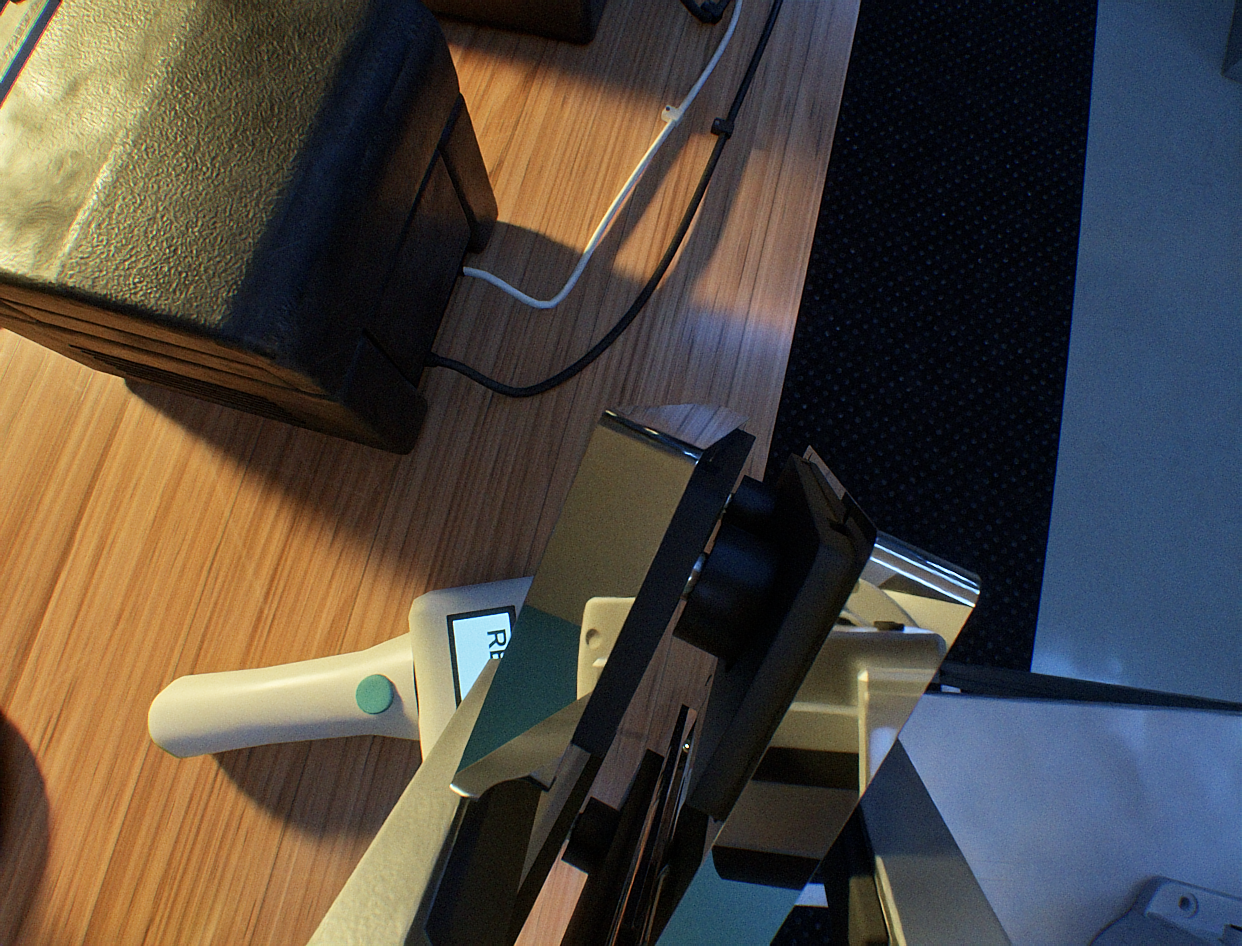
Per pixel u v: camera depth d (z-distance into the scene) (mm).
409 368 294
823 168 371
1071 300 1385
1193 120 1492
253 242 199
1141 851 423
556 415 339
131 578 319
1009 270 1397
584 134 373
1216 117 1495
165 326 196
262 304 198
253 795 300
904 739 436
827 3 395
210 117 206
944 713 439
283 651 313
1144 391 1350
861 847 50
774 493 114
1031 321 1373
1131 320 1382
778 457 1304
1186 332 1379
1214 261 1416
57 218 198
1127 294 1394
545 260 356
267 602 318
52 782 299
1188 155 1471
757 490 113
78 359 308
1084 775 432
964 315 1373
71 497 326
